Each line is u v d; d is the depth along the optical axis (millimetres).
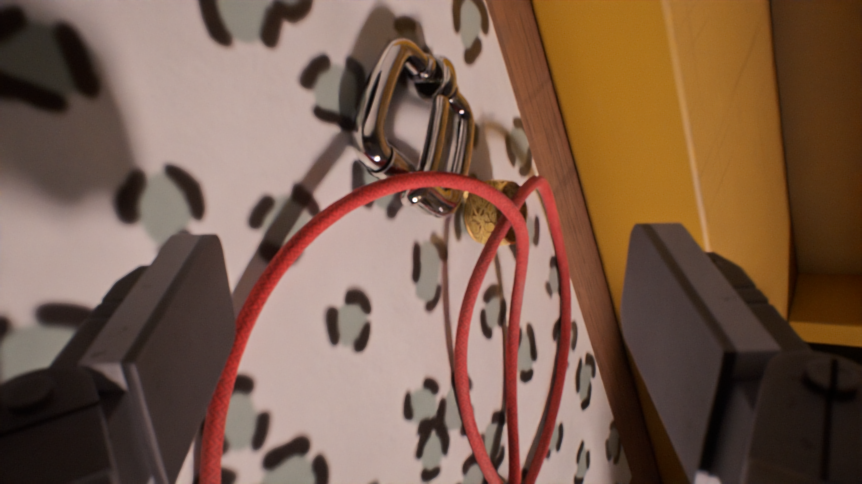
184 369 95
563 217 280
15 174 110
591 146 277
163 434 87
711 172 277
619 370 334
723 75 291
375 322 183
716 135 283
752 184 343
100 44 121
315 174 165
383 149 170
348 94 174
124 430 79
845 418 66
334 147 170
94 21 120
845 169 408
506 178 240
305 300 162
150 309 89
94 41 120
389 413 188
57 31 115
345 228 173
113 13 123
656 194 275
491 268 232
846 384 68
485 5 227
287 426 158
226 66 143
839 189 417
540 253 262
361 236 178
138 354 80
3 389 73
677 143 257
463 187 183
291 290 159
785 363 74
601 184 285
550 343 270
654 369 102
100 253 122
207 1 139
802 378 71
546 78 266
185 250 103
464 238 218
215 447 137
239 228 146
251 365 149
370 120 168
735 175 312
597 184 286
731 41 303
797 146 414
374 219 182
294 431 160
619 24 241
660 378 99
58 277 116
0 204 108
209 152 140
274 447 155
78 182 118
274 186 154
